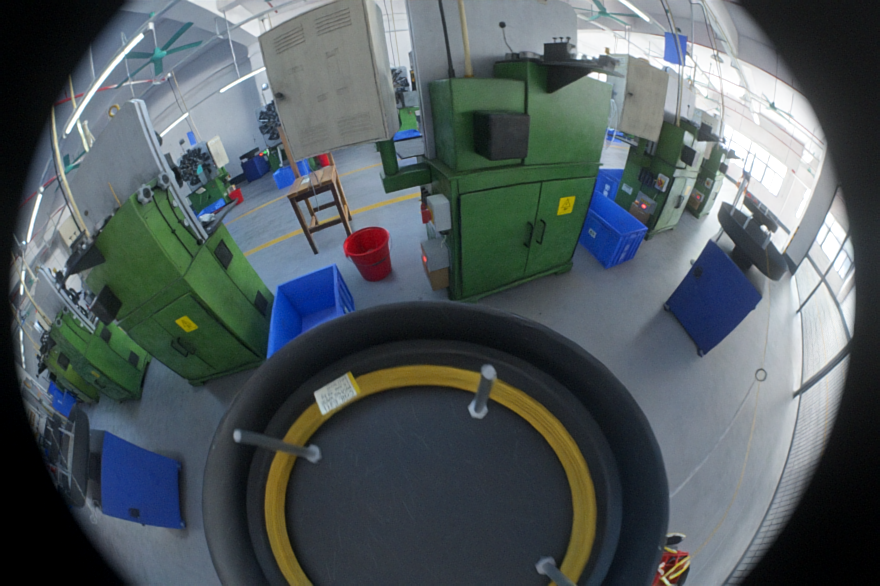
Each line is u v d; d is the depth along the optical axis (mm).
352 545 198
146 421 806
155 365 1197
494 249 1101
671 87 717
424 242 1171
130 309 546
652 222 1496
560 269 1411
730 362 721
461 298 1312
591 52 4642
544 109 660
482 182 836
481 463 278
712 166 1339
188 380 1040
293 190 1496
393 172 958
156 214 469
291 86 553
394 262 1695
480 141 669
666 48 515
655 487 133
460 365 387
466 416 329
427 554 190
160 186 470
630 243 1328
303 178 1672
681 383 801
